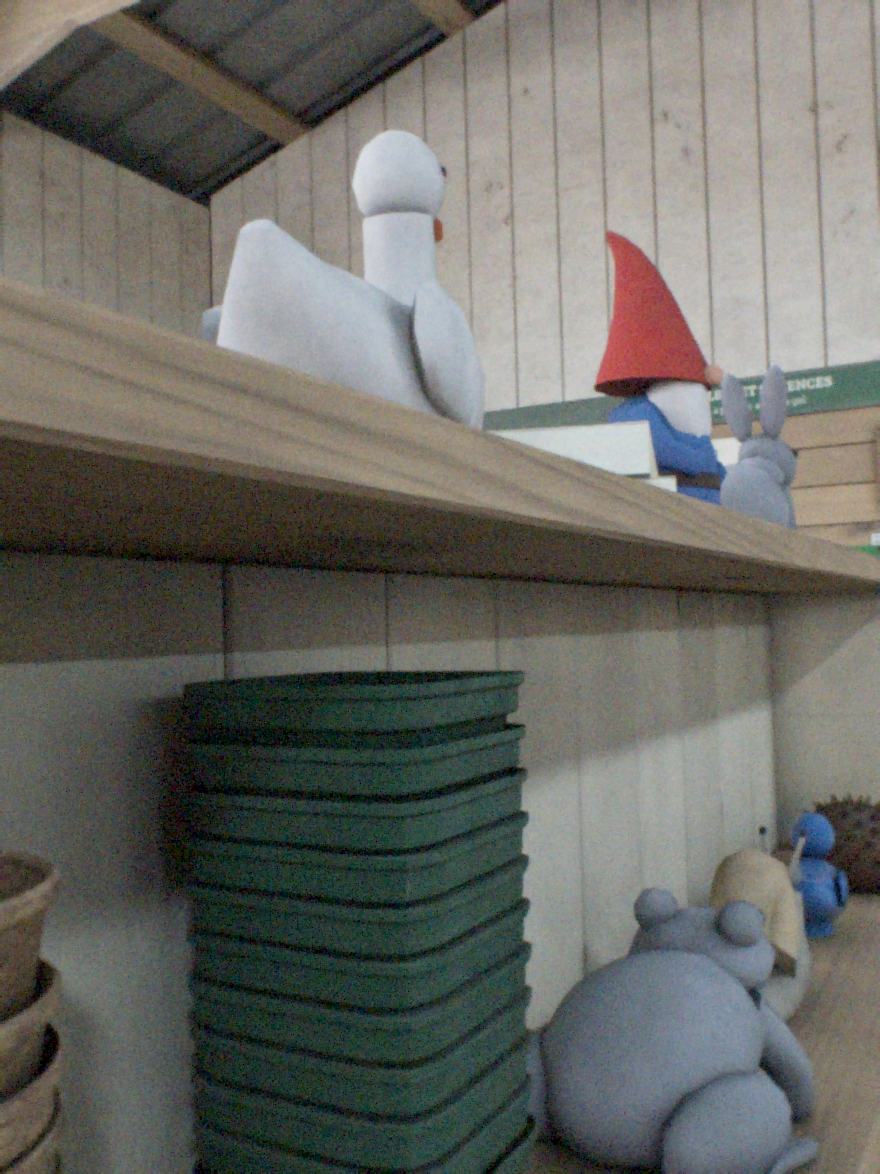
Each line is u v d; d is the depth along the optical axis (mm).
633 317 832
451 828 323
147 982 364
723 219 2827
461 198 3208
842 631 1169
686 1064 477
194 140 3432
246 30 3037
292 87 3319
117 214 3312
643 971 509
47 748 332
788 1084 526
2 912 189
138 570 369
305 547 358
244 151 3589
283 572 439
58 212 3104
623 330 835
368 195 529
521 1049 356
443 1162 311
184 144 3445
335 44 3188
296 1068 319
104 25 2815
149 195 3429
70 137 3255
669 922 562
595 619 740
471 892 328
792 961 680
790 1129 483
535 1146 517
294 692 320
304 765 320
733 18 2828
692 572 622
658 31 2926
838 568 726
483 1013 336
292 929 320
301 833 319
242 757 329
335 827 313
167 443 172
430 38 3283
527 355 3091
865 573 834
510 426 3080
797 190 2738
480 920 337
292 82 3297
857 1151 505
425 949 310
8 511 234
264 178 3569
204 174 3618
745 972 530
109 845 352
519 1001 357
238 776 332
